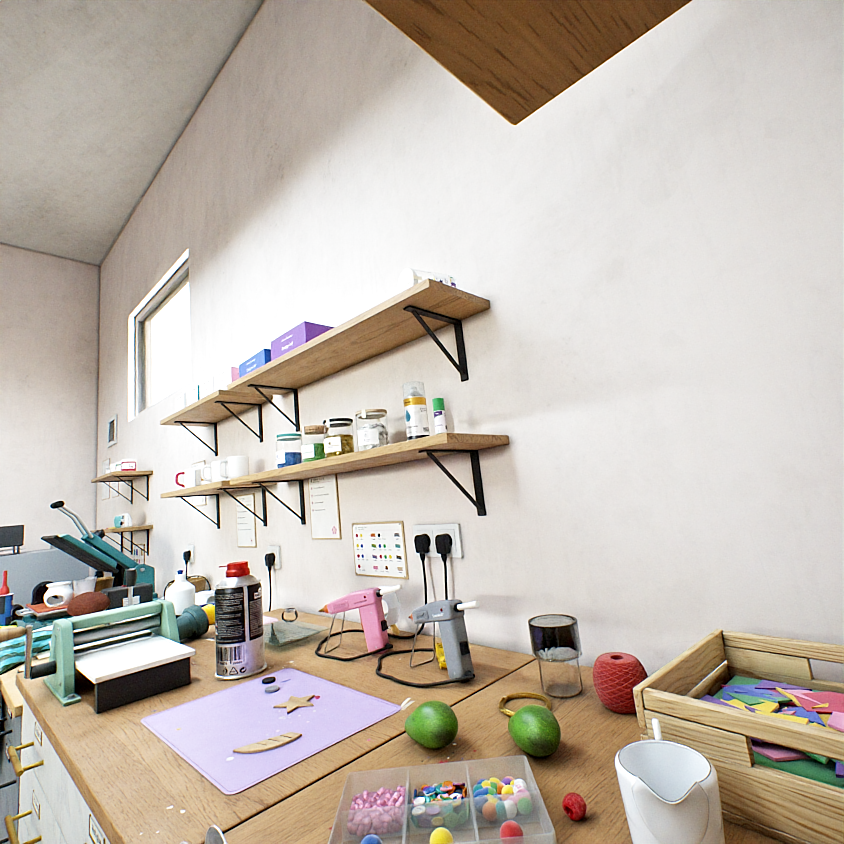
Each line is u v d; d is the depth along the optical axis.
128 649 1.029
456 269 1.175
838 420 0.661
